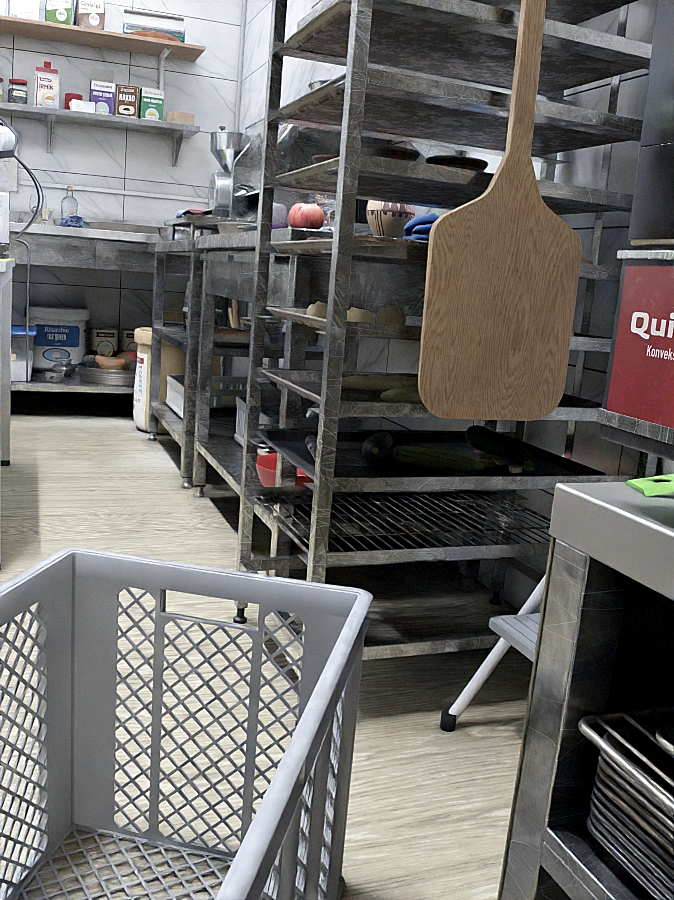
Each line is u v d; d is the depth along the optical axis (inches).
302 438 69.79
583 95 71.33
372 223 80.24
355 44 47.63
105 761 43.19
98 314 183.74
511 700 62.67
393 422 108.08
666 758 23.40
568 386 73.55
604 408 21.46
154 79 177.17
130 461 128.44
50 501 103.98
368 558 56.29
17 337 178.95
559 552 23.69
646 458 61.73
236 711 57.96
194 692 41.41
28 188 173.26
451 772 52.60
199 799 47.79
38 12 159.88
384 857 44.11
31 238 146.01
